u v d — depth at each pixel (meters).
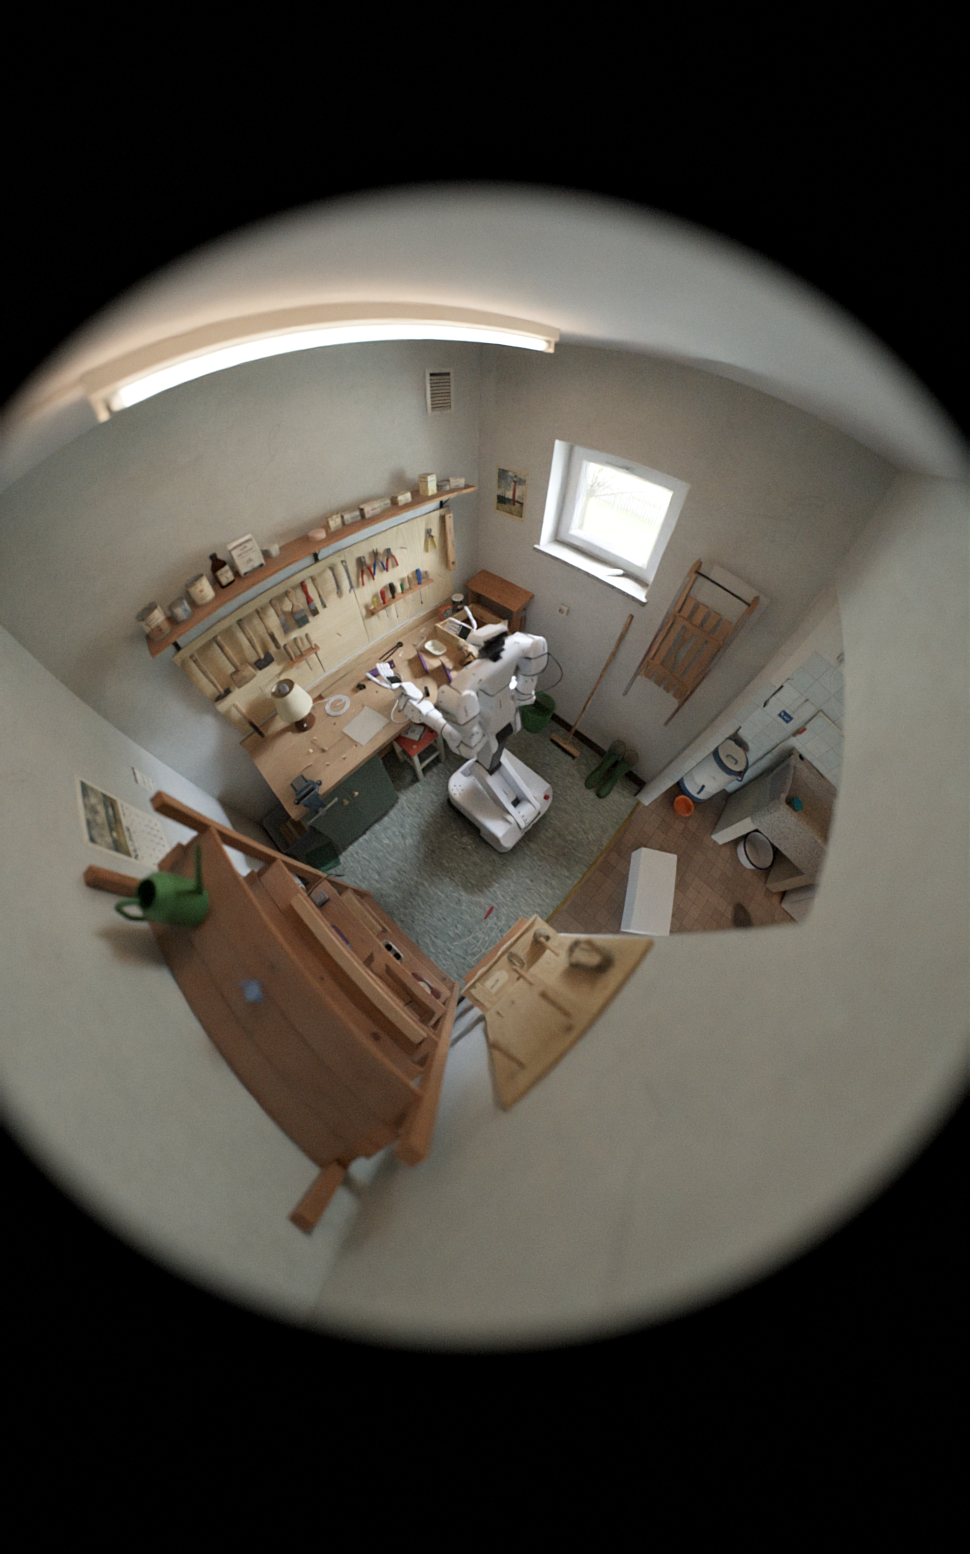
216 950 0.594
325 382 0.746
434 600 2.176
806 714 1.642
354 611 1.753
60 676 0.720
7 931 0.209
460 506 1.744
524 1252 0.124
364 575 1.627
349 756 1.764
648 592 1.512
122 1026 0.321
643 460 1.022
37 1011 0.182
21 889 0.282
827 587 0.778
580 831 2.461
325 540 1.180
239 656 1.380
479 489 1.719
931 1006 0.068
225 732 1.599
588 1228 0.125
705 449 0.812
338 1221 0.261
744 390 0.527
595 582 1.704
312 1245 0.181
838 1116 0.075
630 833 2.449
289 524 1.145
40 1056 0.137
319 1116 0.440
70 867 0.449
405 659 2.093
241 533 1.016
